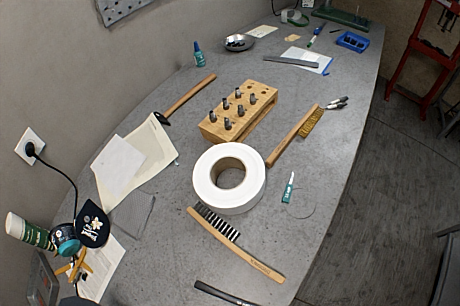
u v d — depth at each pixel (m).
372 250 1.189
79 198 0.396
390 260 1.145
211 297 0.320
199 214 0.390
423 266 1.097
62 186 0.381
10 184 0.167
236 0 0.738
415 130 1.775
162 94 0.608
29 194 0.246
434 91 1.663
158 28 0.498
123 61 0.450
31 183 0.253
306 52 0.758
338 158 0.490
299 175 0.463
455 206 1.337
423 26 1.388
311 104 0.586
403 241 1.210
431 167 1.546
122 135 0.514
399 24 1.550
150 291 0.309
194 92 0.588
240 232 0.392
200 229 0.391
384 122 1.796
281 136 0.519
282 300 0.325
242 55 0.731
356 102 0.604
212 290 0.321
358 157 1.569
